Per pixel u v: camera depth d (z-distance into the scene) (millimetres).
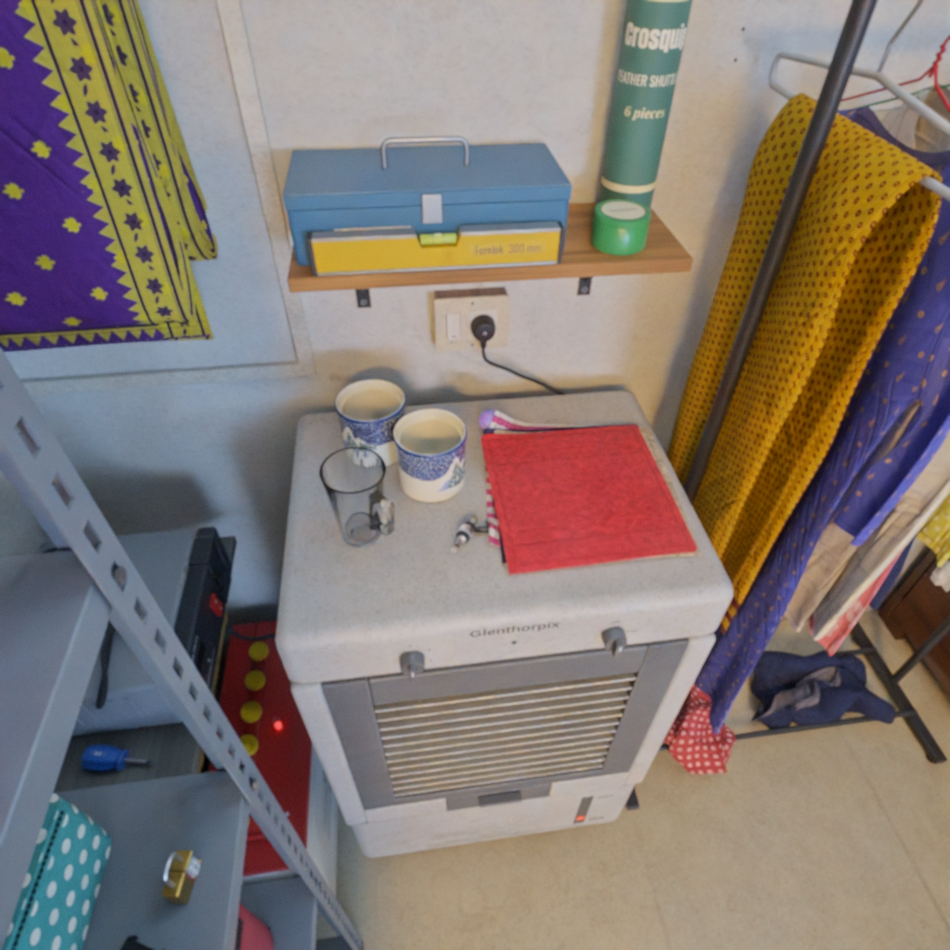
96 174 633
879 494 767
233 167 820
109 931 536
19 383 307
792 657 1675
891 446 784
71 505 344
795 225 712
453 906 1352
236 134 794
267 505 1254
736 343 824
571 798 1253
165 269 696
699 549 835
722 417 902
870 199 598
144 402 1048
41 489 317
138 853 578
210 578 981
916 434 695
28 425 311
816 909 1358
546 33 765
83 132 610
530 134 842
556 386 1146
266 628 1412
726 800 1512
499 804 1161
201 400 1061
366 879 1385
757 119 869
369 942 1305
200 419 1088
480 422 988
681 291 1044
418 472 855
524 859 1417
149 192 651
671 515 867
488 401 1067
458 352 1066
